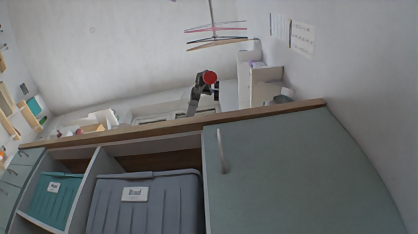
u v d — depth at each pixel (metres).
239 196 0.324
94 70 1.786
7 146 1.104
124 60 1.762
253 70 0.821
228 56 1.835
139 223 0.339
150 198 0.393
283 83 0.831
